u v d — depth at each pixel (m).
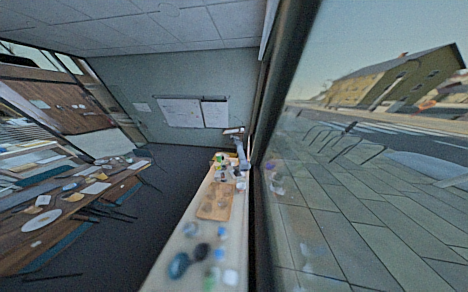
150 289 0.428
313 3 0.374
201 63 1.718
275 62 0.534
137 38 1.294
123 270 0.923
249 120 2.333
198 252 0.527
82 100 4.212
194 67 1.773
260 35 1.216
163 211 1.404
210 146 3.162
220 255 0.410
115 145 3.334
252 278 0.448
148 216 1.344
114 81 2.165
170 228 1.222
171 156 2.727
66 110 3.876
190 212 0.717
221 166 1.200
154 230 1.202
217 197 0.822
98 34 1.217
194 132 2.852
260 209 0.688
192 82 1.948
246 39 1.300
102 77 2.143
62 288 0.834
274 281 0.417
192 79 1.911
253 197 0.816
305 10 0.387
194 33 1.186
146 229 1.211
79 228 0.909
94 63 1.972
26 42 1.405
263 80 1.476
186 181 1.912
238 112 2.237
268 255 0.487
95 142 3.547
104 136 4.100
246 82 1.814
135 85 2.157
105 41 1.368
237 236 0.594
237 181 0.902
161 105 2.390
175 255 0.521
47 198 0.923
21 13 0.918
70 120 3.994
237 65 1.665
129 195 1.222
